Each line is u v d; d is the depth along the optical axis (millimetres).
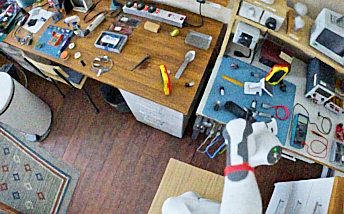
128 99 1327
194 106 1892
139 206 1618
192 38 1229
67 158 1736
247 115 901
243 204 468
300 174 1677
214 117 1088
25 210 1547
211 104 1110
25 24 1340
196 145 1783
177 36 1249
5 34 1312
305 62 1247
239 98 1121
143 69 1178
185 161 1741
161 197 1089
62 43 1248
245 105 1108
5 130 1801
